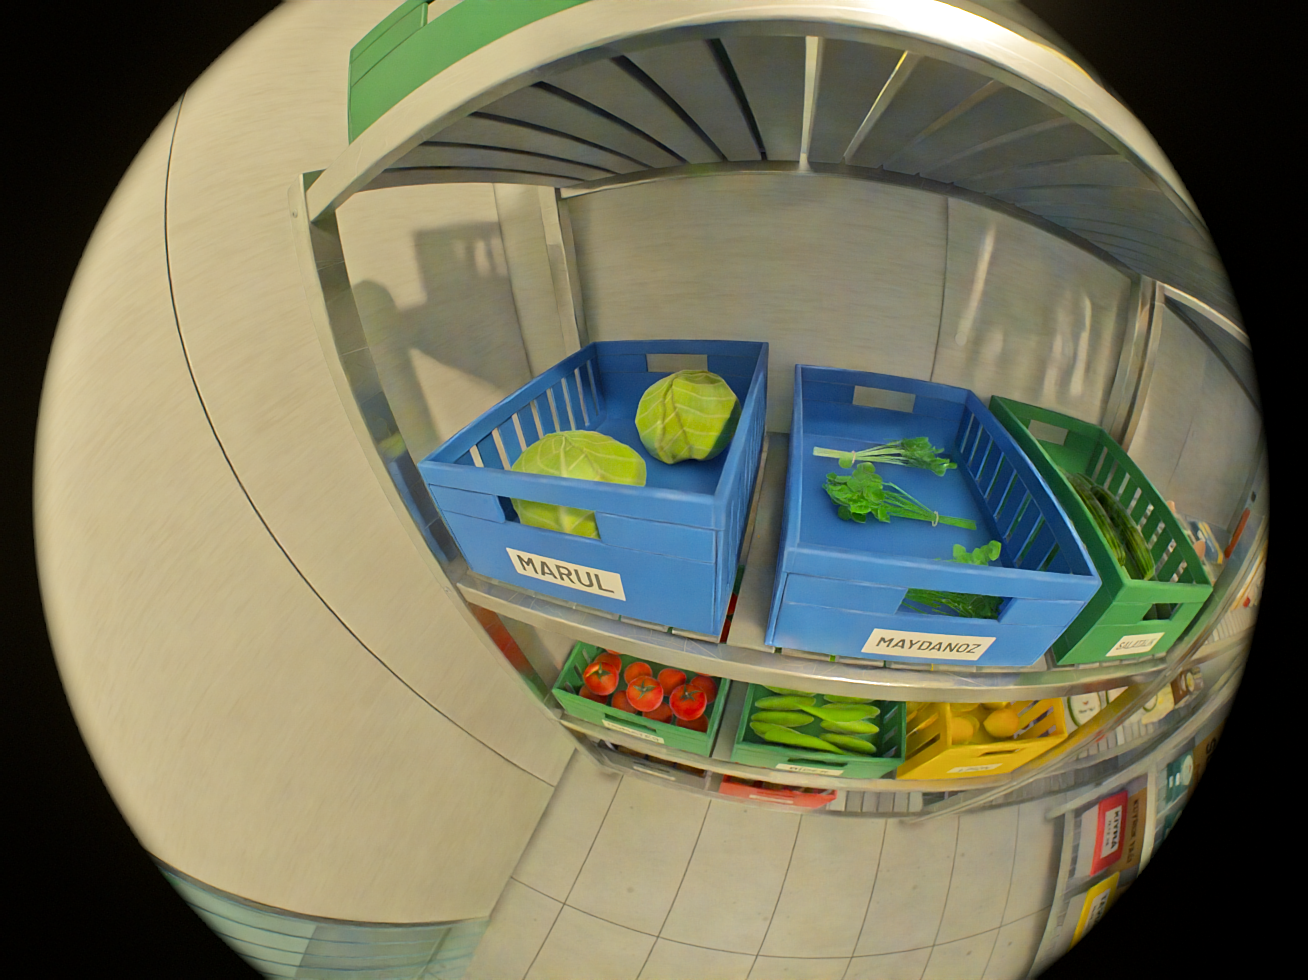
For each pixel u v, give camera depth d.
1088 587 0.149
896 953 0.316
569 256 0.525
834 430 0.552
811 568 0.235
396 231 0.368
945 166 0.211
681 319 0.581
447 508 0.345
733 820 0.877
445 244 0.458
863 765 0.445
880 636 0.252
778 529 0.431
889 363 0.500
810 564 0.234
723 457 0.541
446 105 0.100
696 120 0.216
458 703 0.616
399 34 0.064
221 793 0.129
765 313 0.529
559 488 0.269
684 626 0.325
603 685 0.633
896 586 0.221
